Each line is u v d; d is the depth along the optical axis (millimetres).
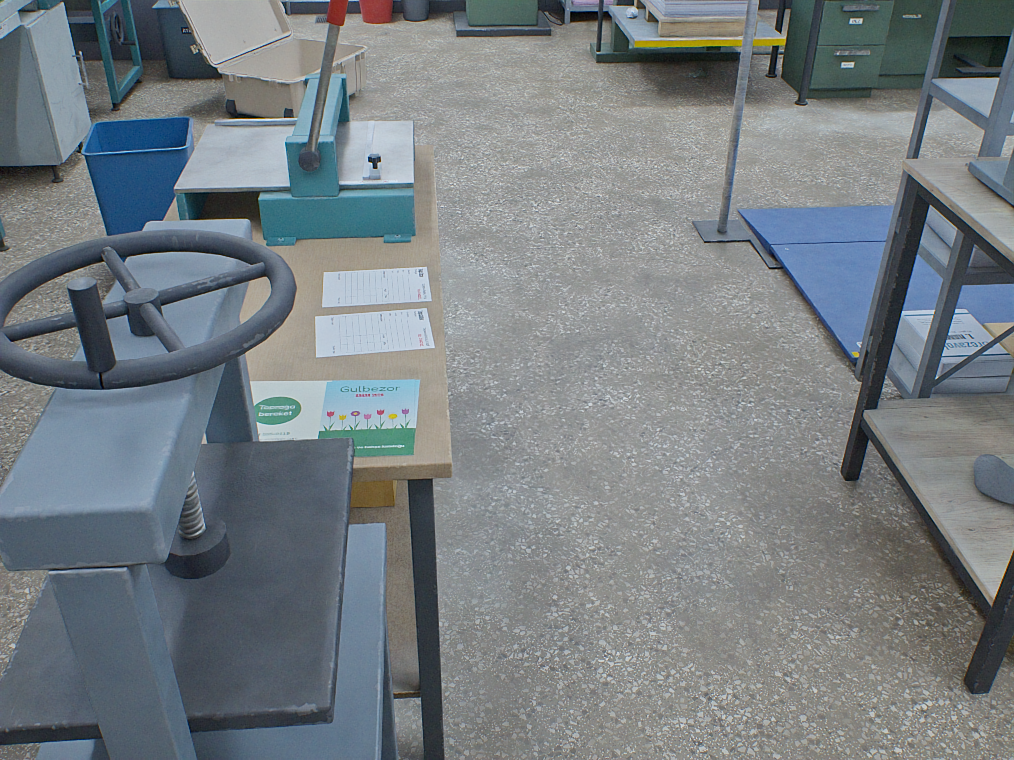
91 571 740
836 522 2535
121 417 804
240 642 979
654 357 3213
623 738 1976
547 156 4782
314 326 1809
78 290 743
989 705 2053
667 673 2116
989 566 2062
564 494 2620
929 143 4992
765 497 2617
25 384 3044
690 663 2140
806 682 2099
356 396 1613
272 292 903
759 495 2624
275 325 868
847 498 2617
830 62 5456
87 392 834
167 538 746
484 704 2043
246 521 1132
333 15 1845
